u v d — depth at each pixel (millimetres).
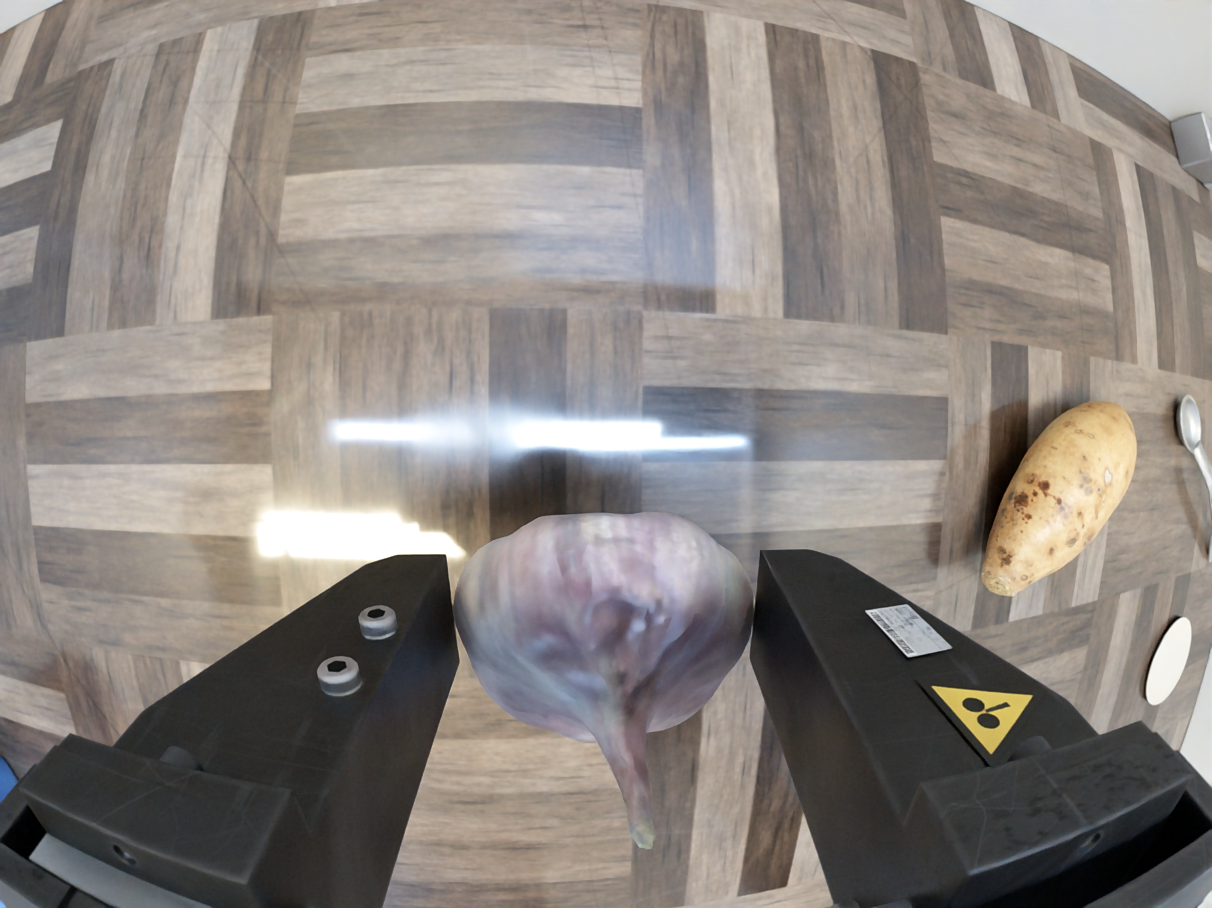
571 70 199
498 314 204
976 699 70
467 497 207
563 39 197
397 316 199
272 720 68
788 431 221
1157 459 258
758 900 242
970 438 234
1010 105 226
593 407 211
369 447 201
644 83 203
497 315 204
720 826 233
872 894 55
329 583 203
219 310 189
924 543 234
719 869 236
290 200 189
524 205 201
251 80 181
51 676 186
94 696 191
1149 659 274
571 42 198
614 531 111
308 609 97
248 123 183
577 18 197
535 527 113
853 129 215
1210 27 135
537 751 219
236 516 196
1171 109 234
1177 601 275
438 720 106
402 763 84
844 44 212
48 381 178
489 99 196
